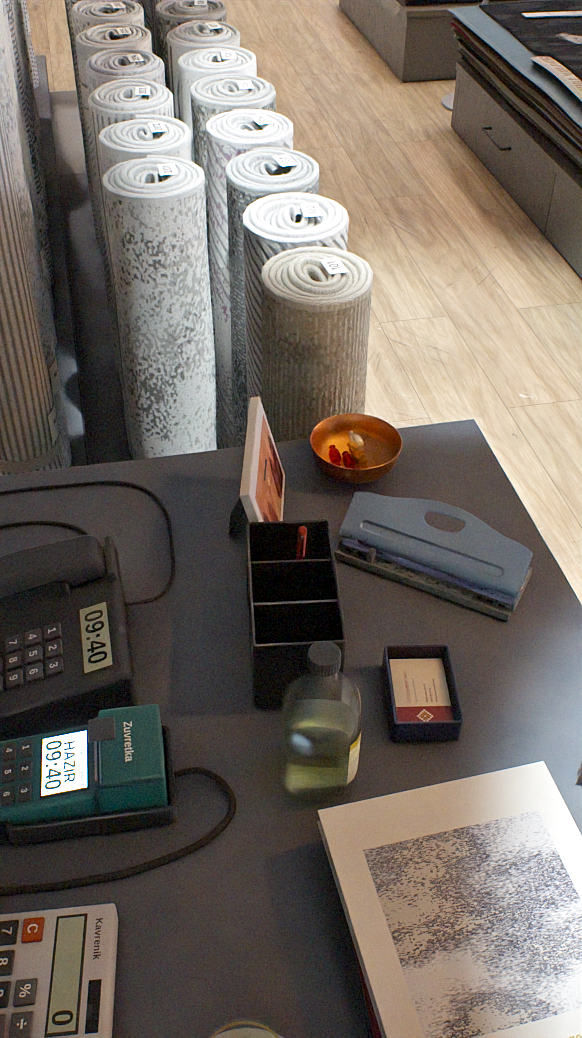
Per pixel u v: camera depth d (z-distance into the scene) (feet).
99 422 7.947
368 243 11.073
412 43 14.416
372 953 2.566
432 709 3.304
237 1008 2.643
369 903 2.665
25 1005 2.574
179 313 5.442
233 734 3.282
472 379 9.156
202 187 5.160
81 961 2.648
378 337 9.658
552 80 10.620
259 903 2.857
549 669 3.501
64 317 8.225
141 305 5.392
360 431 4.375
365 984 2.572
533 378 9.182
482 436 4.477
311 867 2.941
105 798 2.917
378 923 2.625
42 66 12.614
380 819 2.849
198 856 2.961
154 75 6.309
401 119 13.748
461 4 14.369
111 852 2.967
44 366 5.756
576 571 7.352
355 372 4.569
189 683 3.434
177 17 7.137
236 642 3.572
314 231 4.684
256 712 3.348
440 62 14.680
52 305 8.195
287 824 3.043
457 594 3.713
